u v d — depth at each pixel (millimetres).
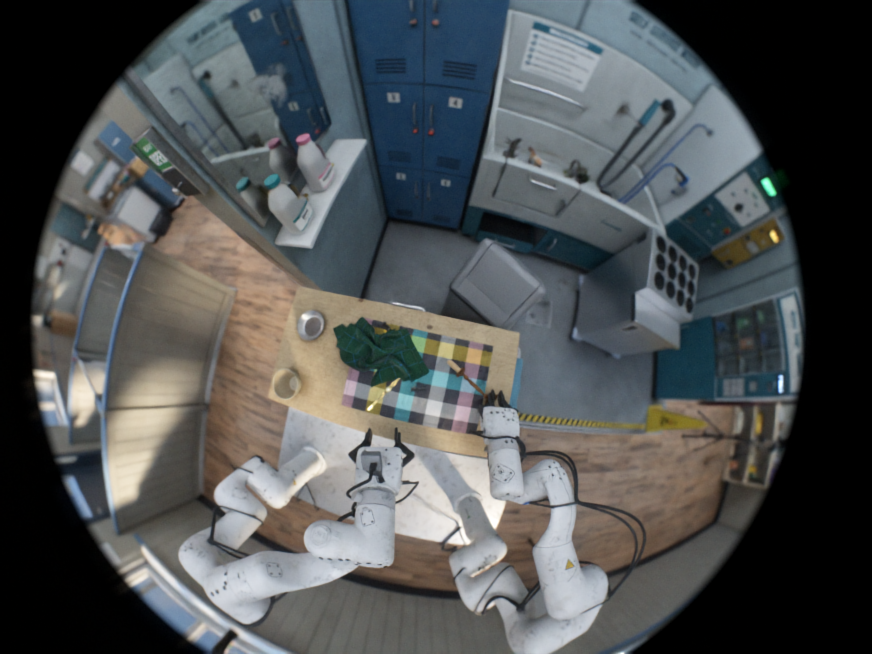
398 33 423
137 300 766
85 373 556
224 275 1778
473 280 939
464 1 269
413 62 549
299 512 1309
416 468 730
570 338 1585
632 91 554
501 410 541
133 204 1380
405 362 686
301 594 798
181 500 1002
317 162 530
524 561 1172
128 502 488
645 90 492
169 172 231
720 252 729
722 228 571
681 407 1392
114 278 1010
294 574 215
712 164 399
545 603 174
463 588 323
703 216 625
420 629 708
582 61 558
